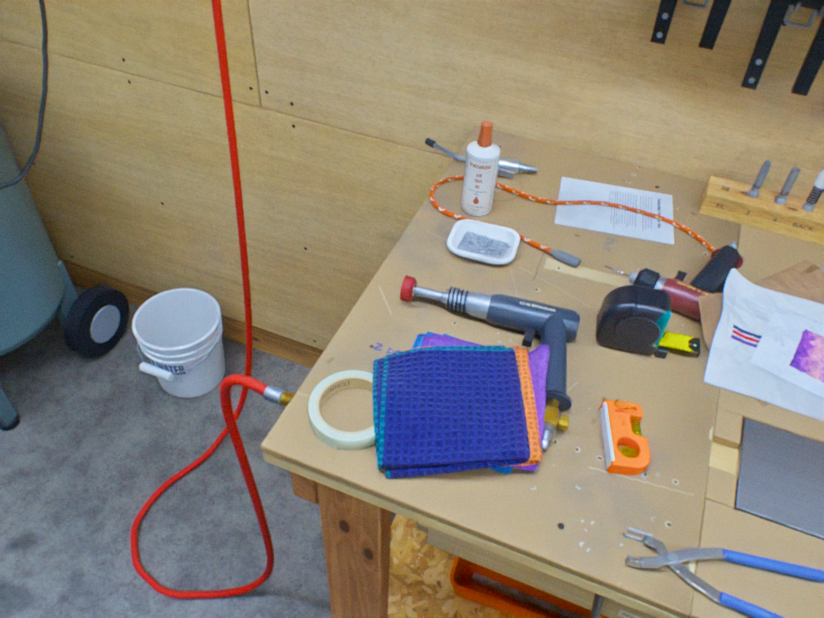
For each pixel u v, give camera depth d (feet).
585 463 2.577
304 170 4.991
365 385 2.751
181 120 5.132
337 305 5.845
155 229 6.118
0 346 5.621
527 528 2.388
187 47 4.672
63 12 4.888
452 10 3.812
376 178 4.786
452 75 4.067
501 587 4.489
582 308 3.137
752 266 3.384
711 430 2.702
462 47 3.930
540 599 4.446
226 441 6.024
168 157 5.448
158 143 5.387
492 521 2.401
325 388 2.690
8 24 5.169
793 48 3.301
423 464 2.452
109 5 4.692
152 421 6.136
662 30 3.318
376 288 3.173
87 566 5.221
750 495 2.512
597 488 2.506
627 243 3.467
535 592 4.485
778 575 2.308
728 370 2.897
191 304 6.367
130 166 5.692
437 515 2.412
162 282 6.619
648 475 2.552
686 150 3.825
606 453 2.585
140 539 5.383
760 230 3.582
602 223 3.564
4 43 5.314
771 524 2.436
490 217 3.567
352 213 5.087
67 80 5.315
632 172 3.898
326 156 4.828
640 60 3.605
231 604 5.071
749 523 2.435
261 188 5.278
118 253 6.582
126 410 6.205
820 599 2.258
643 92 3.707
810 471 2.592
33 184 6.376
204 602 5.073
